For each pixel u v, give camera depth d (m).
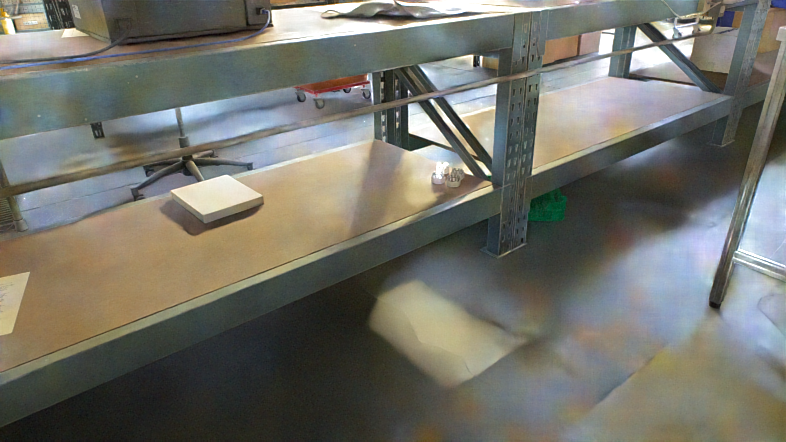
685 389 1.429
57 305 1.336
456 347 1.605
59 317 1.291
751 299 1.781
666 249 2.089
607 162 2.347
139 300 1.346
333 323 1.726
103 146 3.447
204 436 1.332
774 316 1.697
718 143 3.128
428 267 2.017
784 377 1.459
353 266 1.602
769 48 4.153
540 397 1.418
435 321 1.721
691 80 3.355
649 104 2.876
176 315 1.291
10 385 1.107
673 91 3.116
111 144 3.481
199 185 1.941
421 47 1.485
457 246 2.155
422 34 1.472
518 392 1.436
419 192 1.905
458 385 1.465
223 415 1.391
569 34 1.879
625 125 2.550
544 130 2.515
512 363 1.537
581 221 2.322
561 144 2.329
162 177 2.927
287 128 1.284
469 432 1.321
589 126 2.552
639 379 1.467
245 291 1.391
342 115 1.370
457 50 1.573
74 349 1.184
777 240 2.128
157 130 3.738
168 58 1.088
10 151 3.407
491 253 2.086
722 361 1.521
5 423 1.126
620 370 1.500
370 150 2.326
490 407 1.391
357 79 4.245
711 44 3.528
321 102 4.111
